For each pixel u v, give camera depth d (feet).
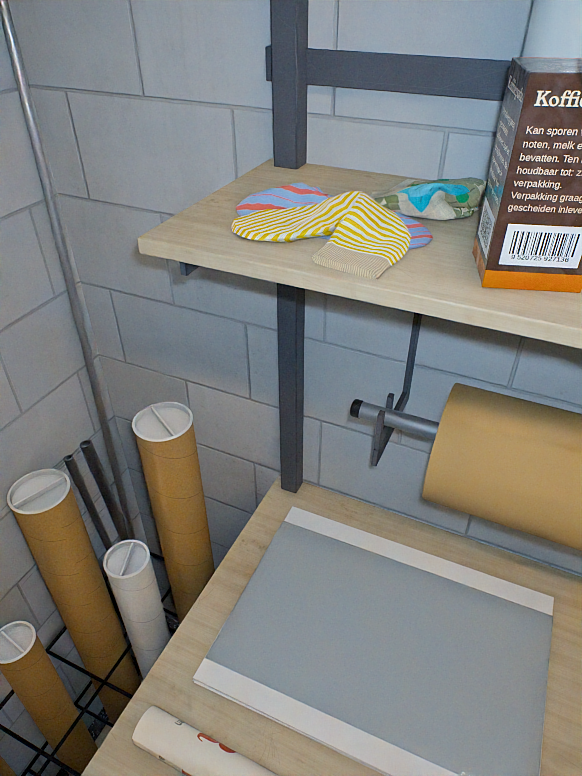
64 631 4.318
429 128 2.354
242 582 3.346
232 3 2.406
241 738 2.686
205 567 4.008
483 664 2.925
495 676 2.876
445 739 2.649
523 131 1.395
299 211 2.036
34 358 3.622
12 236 3.237
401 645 3.006
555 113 1.362
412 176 2.493
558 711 2.776
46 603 4.372
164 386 4.061
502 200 1.502
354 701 2.783
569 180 1.448
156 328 3.752
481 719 2.717
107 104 2.946
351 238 1.854
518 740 2.645
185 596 4.116
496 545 3.547
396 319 2.936
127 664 4.501
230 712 2.777
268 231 1.927
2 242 3.187
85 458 4.180
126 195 3.230
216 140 2.797
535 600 3.212
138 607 3.426
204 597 3.269
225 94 2.645
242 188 2.354
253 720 2.748
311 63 2.357
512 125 1.447
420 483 3.525
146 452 3.250
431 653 2.971
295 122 2.433
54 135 3.208
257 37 2.441
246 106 2.635
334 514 3.745
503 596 3.232
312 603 3.199
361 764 2.599
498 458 2.266
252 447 4.027
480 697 2.796
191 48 2.591
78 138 3.148
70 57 2.883
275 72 2.349
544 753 2.632
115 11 2.645
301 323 3.116
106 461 4.602
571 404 2.786
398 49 2.239
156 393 4.147
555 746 2.655
